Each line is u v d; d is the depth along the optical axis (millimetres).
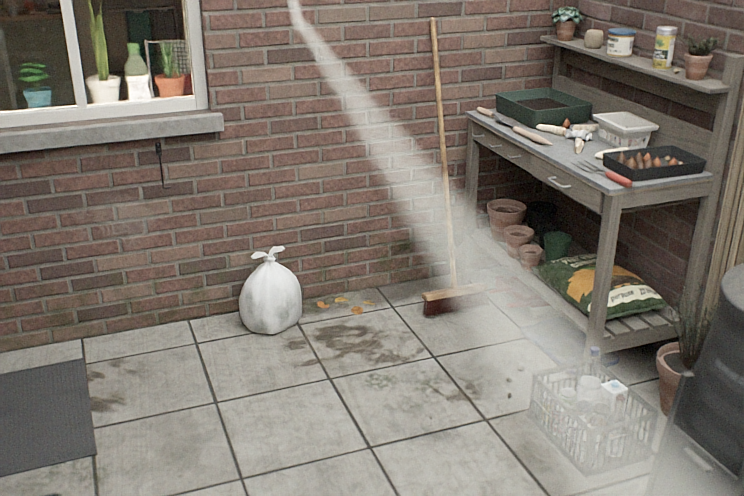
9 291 3315
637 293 3138
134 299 3524
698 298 3116
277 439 2876
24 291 3337
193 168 3384
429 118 3684
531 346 136
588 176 2868
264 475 2702
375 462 2762
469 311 3728
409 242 3913
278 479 2685
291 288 3487
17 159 3121
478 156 3741
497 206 3866
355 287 3906
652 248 3349
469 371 3274
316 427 2939
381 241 3855
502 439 2878
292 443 2855
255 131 3416
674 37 2949
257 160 3471
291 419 2982
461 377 3235
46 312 3406
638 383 3197
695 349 3032
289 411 3027
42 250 3296
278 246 3522
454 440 2870
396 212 3820
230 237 3569
